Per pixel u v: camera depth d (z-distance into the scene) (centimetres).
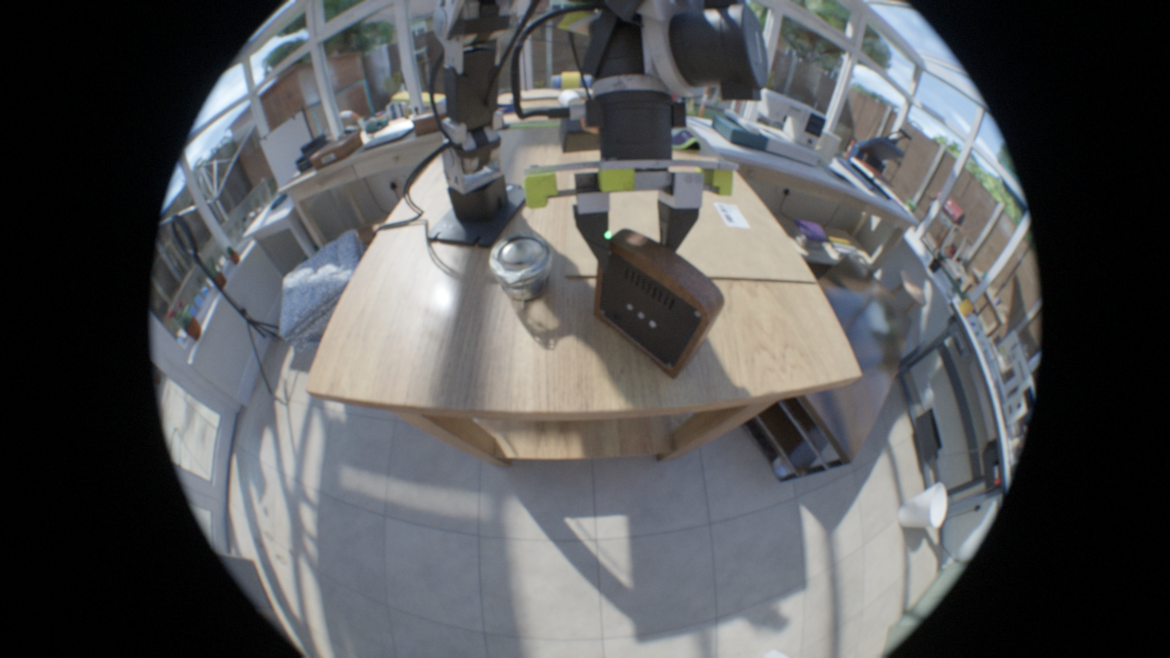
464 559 76.8
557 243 41.4
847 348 32.5
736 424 58.7
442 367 29.1
